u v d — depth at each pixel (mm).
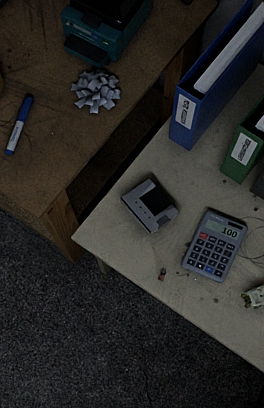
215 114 1618
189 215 1610
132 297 2312
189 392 2236
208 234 1581
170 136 1637
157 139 1656
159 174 1635
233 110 1673
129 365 2258
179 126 1539
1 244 2360
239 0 1550
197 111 1397
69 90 1528
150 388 2240
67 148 1495
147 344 2274
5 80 1535
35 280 2328
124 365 2258
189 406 2225
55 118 1512
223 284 1570
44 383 2246
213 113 1580
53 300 2312
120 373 2252
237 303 1559
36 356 2267
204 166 1639
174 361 2260
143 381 2245
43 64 1543
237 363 2256
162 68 1539
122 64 1542
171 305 1560
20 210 2125
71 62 1544
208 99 1396
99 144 1497
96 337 2281
